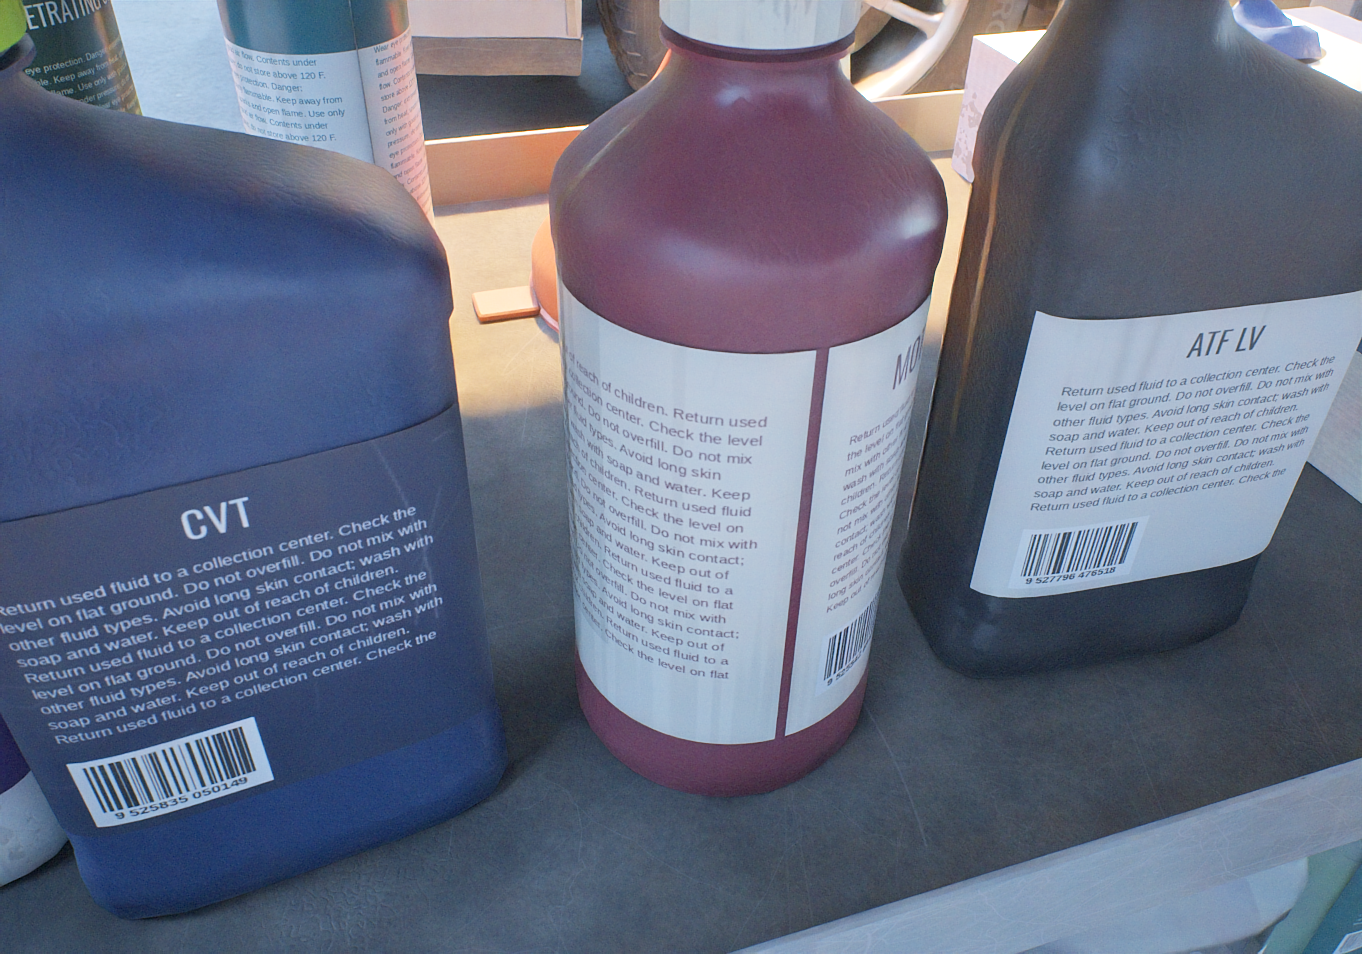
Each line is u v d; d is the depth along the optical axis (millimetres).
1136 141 243
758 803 309
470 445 432
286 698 249
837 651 286
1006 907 264
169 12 2472
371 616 246
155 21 2420
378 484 228
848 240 212
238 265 192
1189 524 319
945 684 345
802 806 308
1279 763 325
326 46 385
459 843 296
